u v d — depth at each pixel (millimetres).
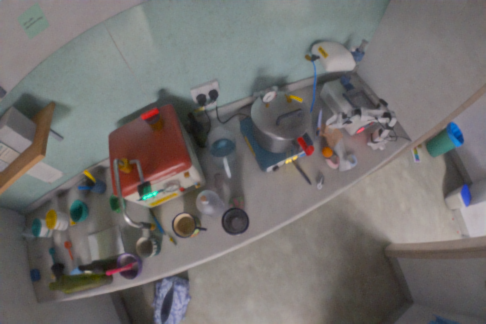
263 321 1176
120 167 470
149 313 1165
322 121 886
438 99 593
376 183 1647
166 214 706
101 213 695
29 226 622
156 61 503
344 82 838
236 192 746
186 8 397
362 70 1001
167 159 512
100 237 642
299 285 1301
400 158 1759
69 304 661
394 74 791
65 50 298
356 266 1335
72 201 710
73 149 586
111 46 378
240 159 804
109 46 375
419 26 508
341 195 1610
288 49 701
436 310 714
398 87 804
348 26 676
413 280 1018
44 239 607
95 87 450
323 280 1307
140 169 463
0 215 442
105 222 679
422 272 916
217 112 812
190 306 1223
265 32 583
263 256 1412
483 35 241
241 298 1265
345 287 1264
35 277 497
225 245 661
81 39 307
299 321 1163
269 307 1229
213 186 756
